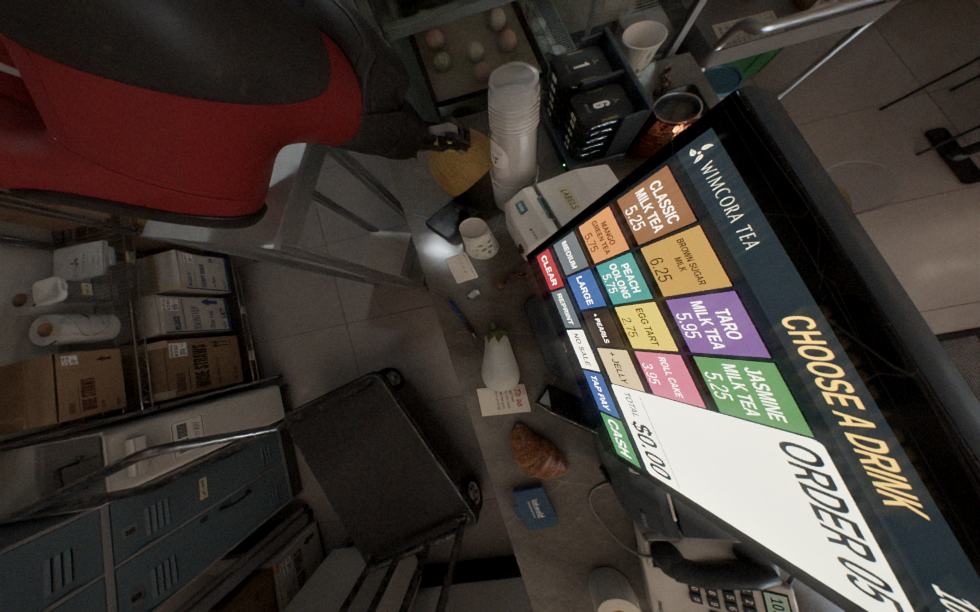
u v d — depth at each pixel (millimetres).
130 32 83
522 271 477
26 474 790
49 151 119
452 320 481
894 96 1280
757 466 133
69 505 565
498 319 470
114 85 95
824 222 89
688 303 140
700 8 425
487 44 564
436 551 1264
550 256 258
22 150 117
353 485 1070
